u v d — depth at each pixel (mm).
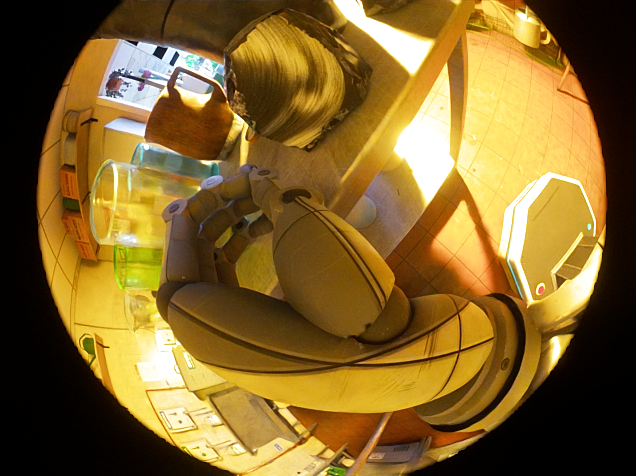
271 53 69
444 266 681
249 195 105
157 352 834
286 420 908
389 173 755
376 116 113
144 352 682
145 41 59
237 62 67
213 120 219
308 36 66
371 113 116
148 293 1390
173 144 201
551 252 190
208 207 78
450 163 576
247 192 93
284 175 169
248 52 64
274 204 64
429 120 812
